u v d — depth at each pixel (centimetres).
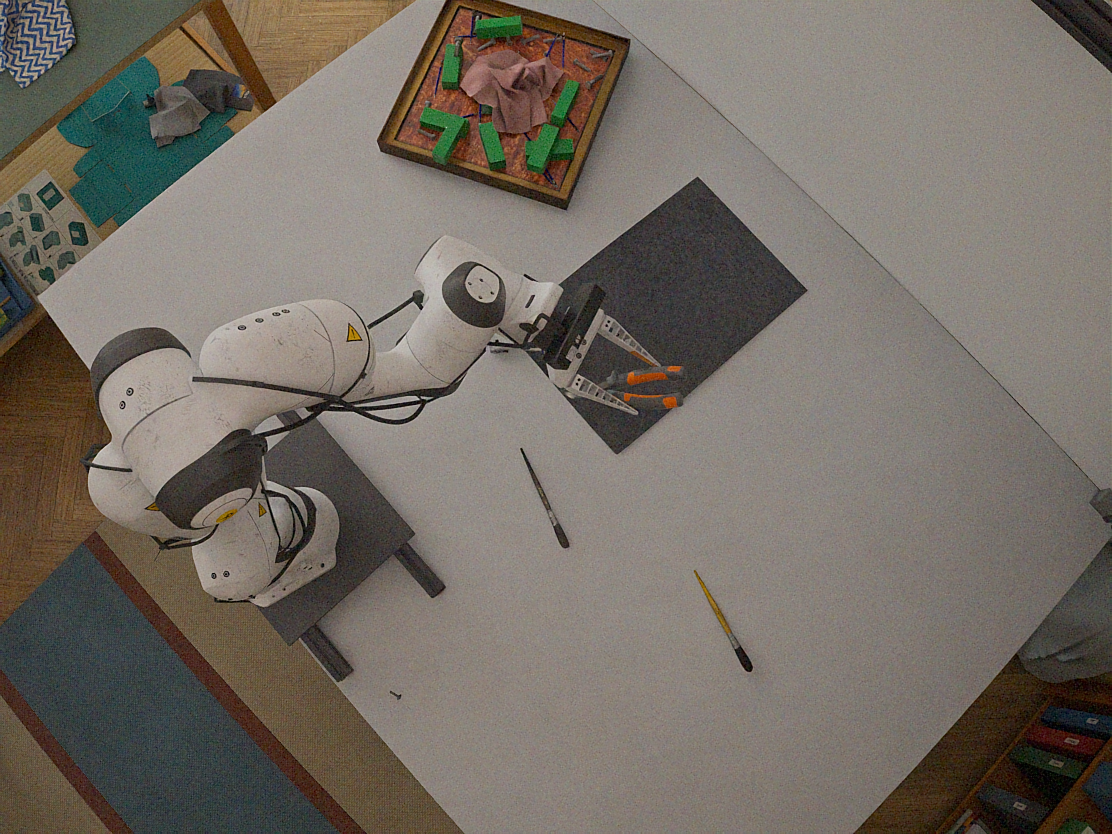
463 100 165.0
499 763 138.7
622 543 147.5
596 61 167.6
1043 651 195.9
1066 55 94.5
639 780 138.3
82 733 208.7
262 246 159.5
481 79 162.5
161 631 215.5
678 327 156.4
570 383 117.0
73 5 173.8
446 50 164.8
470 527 147.8
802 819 137.0
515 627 144.0
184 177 162.9
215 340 77.5
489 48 168.0
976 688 142.2
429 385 108.4
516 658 142.8
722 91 161.2
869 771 138.9
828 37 126.9
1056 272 122.5
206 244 159.5
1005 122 110.4
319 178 163.0
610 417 152.3
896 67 119.9
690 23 152.9
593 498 149.3
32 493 223.9
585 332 110.1
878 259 159.8
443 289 102.6
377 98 167.3
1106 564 194.8
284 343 79.3
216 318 156.1
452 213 161.5
